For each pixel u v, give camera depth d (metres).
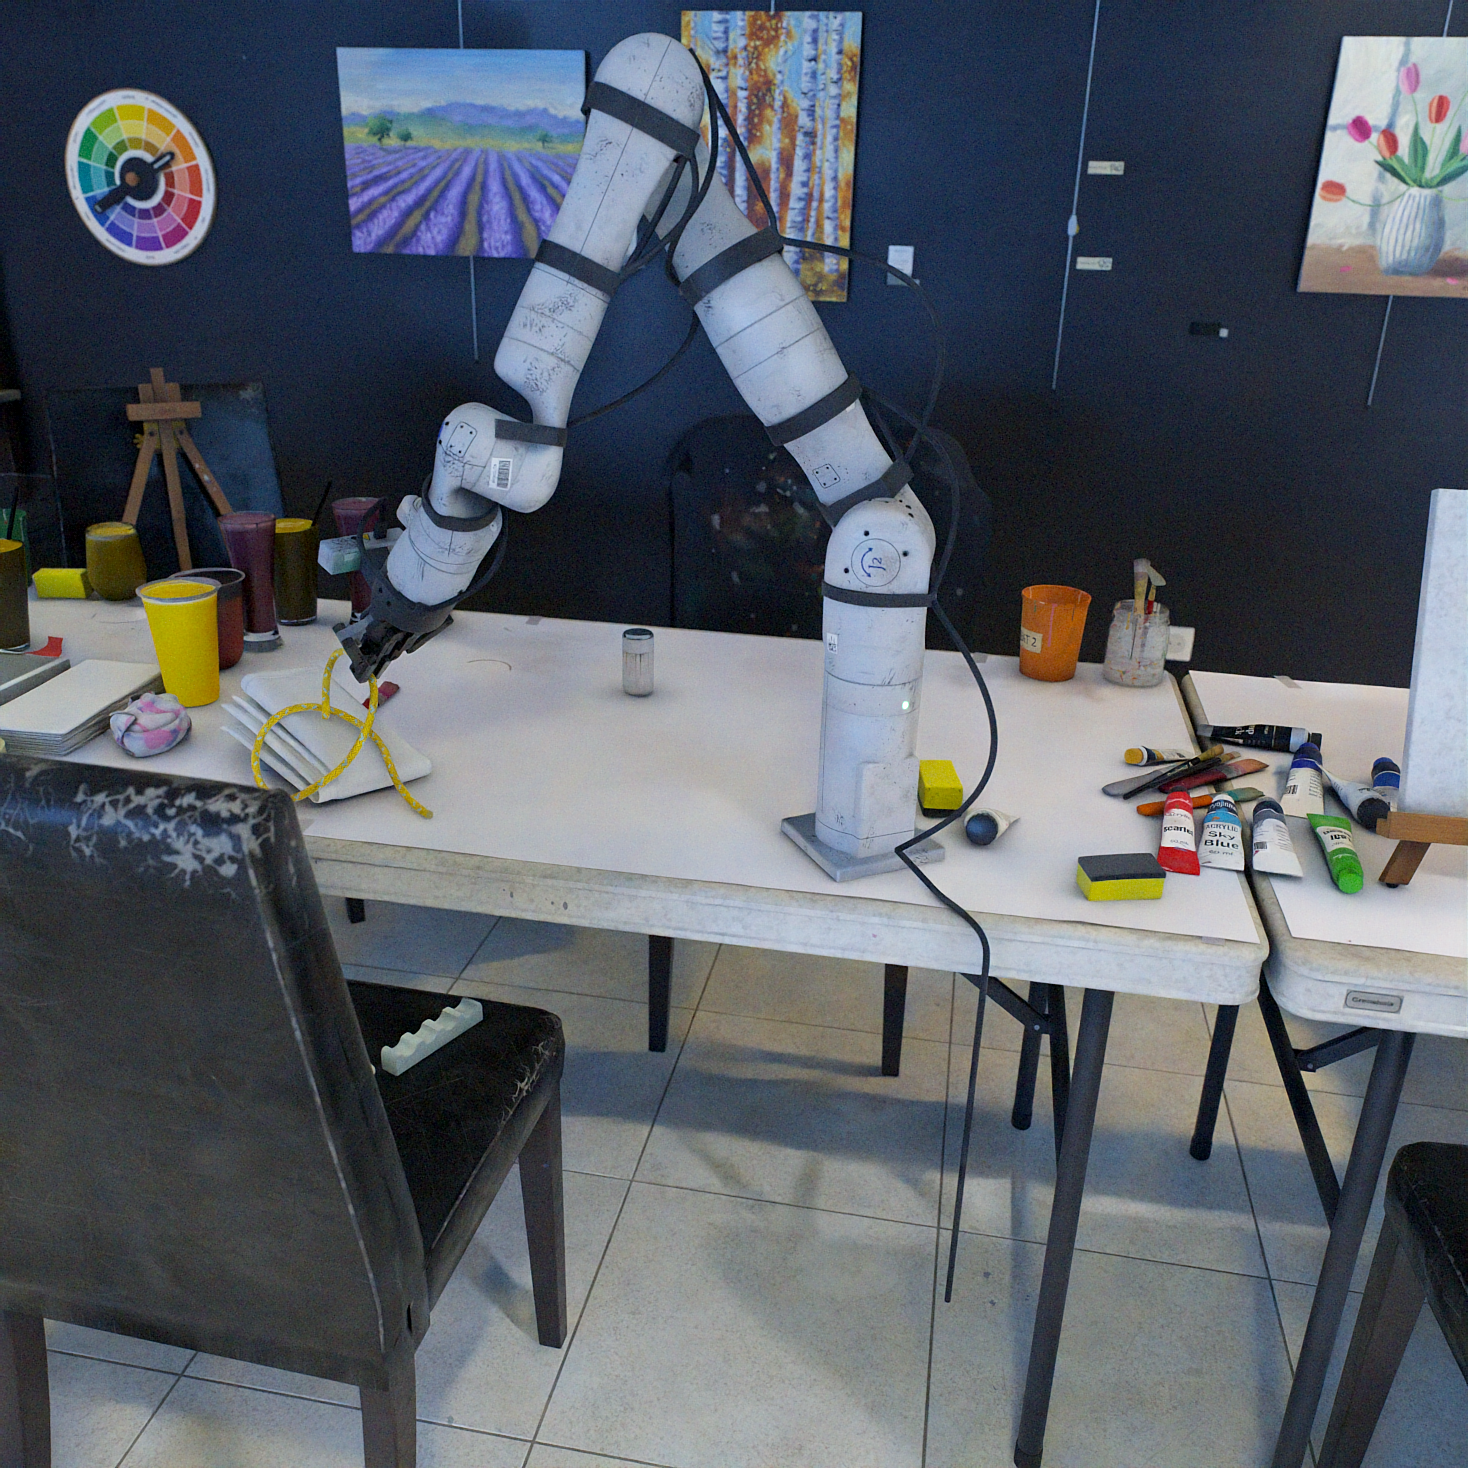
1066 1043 1.588
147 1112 1.001
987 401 3.159
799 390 1.130
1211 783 1.472
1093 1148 2.013
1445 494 1.196
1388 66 2.730
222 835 0.851
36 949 0.934
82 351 3.547
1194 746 1.567
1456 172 2.777
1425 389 2.973
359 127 3.162
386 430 3.469
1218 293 2.979
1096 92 2.877
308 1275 1.077
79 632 1.847
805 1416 1.560
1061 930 1.168
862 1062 2.197
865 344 3.163
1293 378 3.015
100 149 3.321
